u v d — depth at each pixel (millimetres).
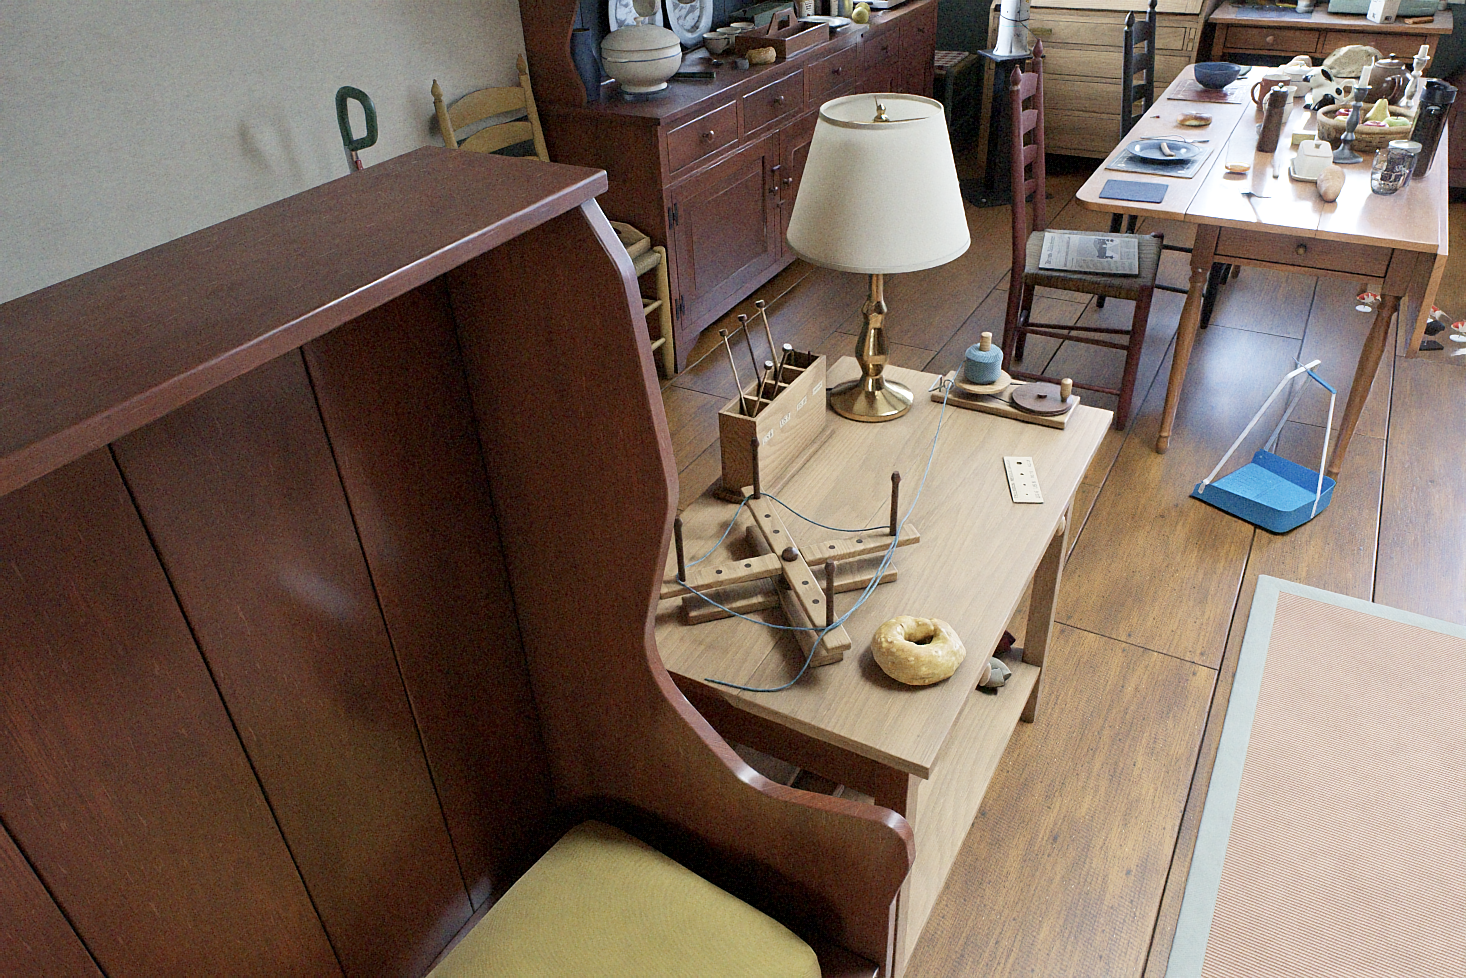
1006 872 1877
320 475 960
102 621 807
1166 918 1790
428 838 1239
